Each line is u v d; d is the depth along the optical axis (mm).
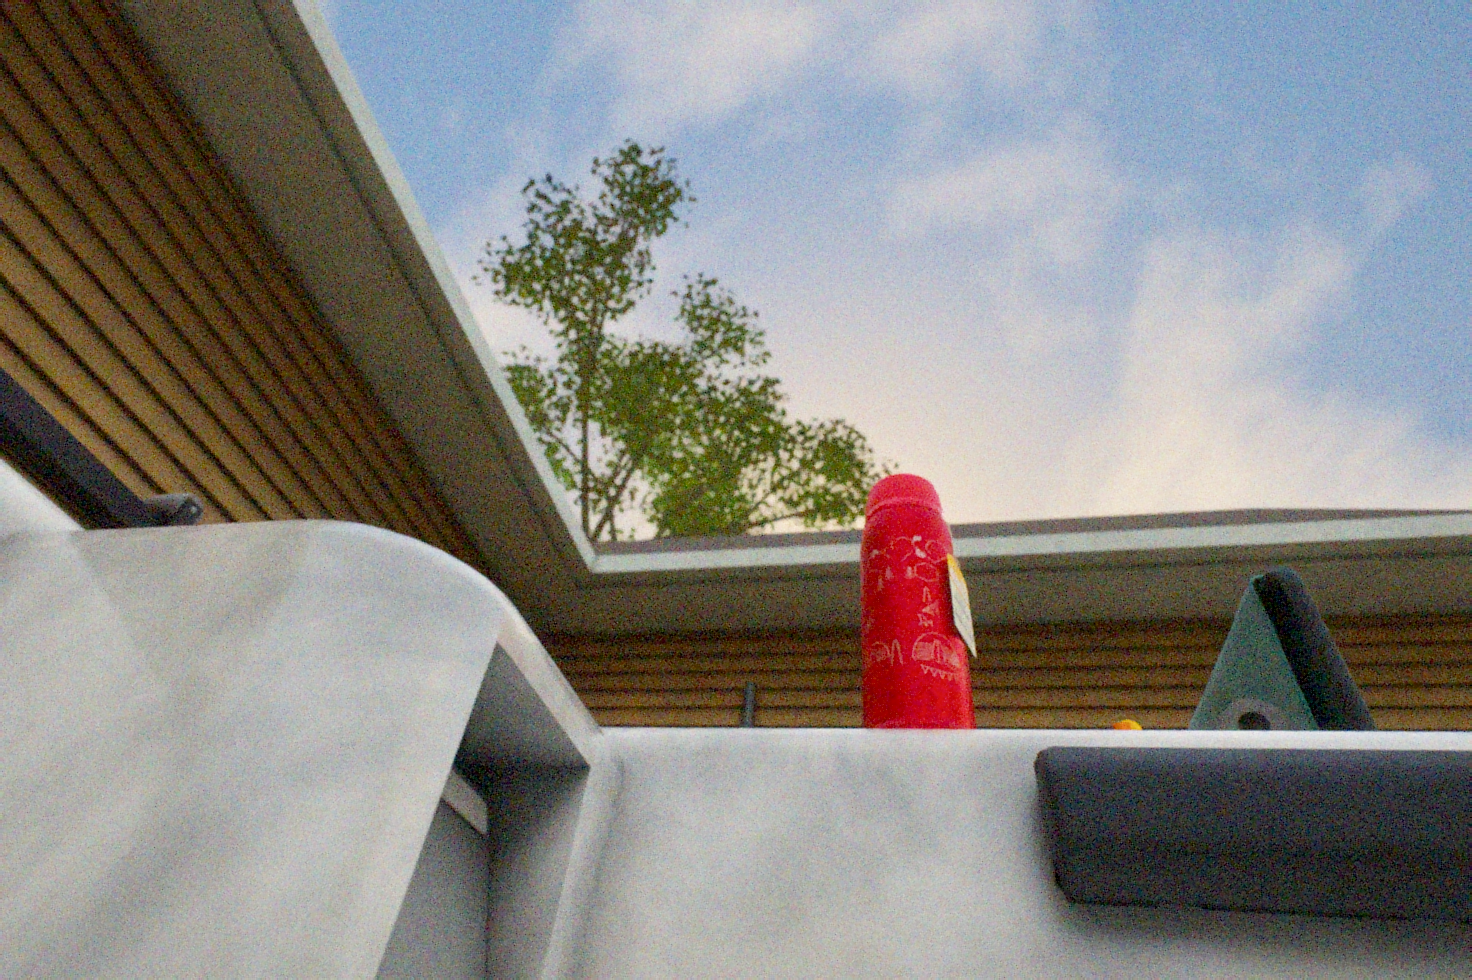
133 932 265
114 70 2216
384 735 339
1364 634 3450
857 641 3965
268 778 307
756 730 583
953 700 602
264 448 2642
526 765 521
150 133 2306
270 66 2297
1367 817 413
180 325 2350
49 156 2015
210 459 2435
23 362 1929
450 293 2870
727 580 3883
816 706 3754
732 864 501
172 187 2354
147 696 330
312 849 301
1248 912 424
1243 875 411
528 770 519
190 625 355
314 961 285
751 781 543
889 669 627
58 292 2023
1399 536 3177
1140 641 3642
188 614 361
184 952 265
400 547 392
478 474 3492
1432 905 390
